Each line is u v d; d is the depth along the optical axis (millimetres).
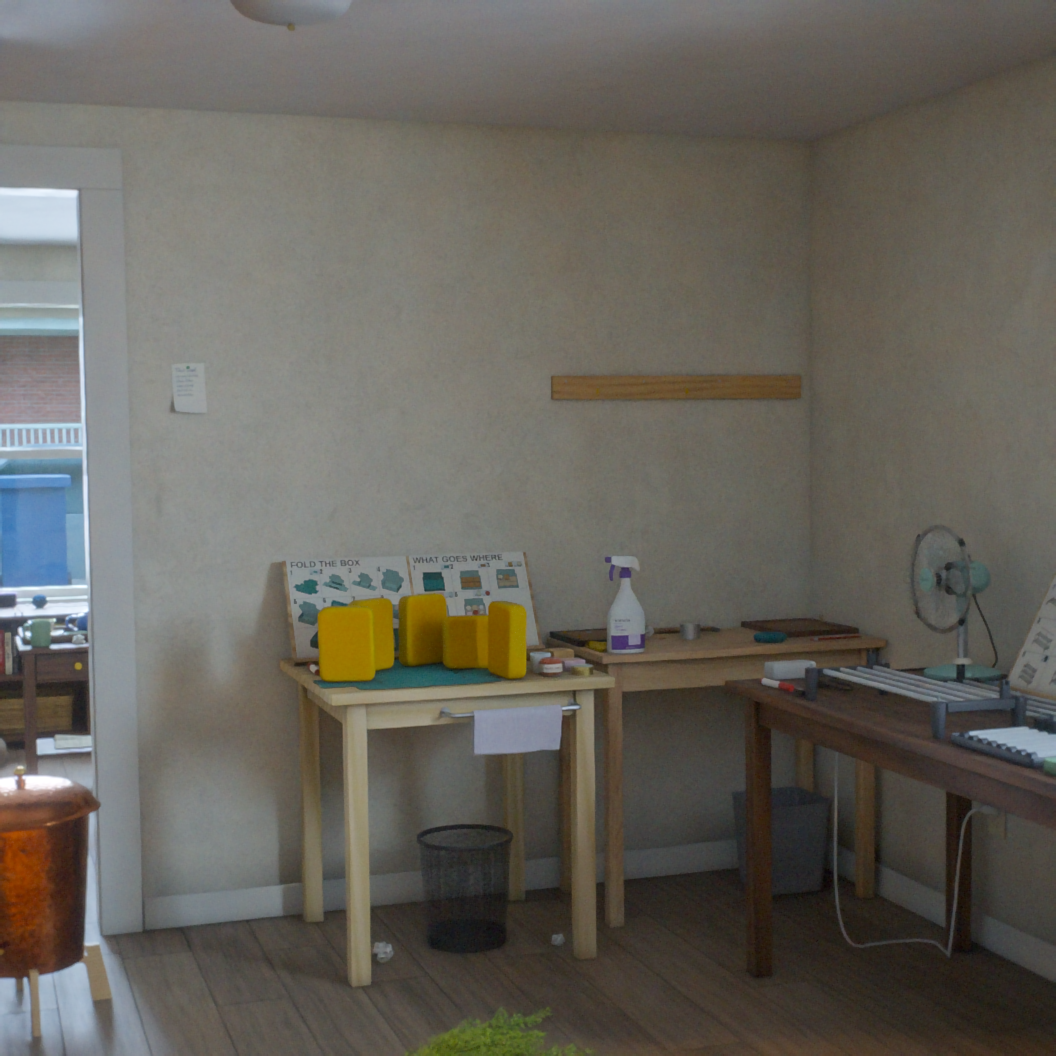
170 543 4576
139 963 4315
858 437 4914
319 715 4737
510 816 4830
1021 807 3082
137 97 4355
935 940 4426
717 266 5062
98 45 3771
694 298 5043
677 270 5020
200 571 4606
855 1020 3835
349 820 4077
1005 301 4202
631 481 5009
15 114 4385
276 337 4639
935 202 4488
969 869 4323
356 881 4091
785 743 5226
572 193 4898
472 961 4298
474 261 4813
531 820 4964
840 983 4092
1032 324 4099
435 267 4776
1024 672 3882
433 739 4851
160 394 4545
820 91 4387
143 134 4493
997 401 4248
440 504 4819
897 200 4669
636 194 4964
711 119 4762
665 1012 3903
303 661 4505
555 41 3789
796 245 5144
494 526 4876
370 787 4797
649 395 4993
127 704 4544
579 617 4978
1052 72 3993
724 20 3614
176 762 4613
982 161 4277
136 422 4528
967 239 4351
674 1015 3883
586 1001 3986
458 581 4760
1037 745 3140
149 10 3470
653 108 4590
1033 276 4089
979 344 4315
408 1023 3852
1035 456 4104
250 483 4638
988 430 4289
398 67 4037
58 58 3897
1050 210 4017
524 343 4875
